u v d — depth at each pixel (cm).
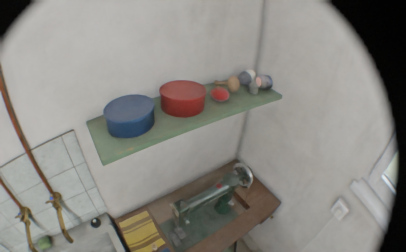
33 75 41.1
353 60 43.6
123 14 45.6
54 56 42.1
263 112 101.4
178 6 52.2
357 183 60.4
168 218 104.8
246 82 81.4
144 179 98.8
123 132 54.2
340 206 69.2
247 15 67.1
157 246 93.3
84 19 40.1
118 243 84.3
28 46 34.3
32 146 54.0
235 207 109.8
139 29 52.0
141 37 54.3
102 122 61.4
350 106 54.4
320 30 50.2
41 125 52.4
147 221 103.0
